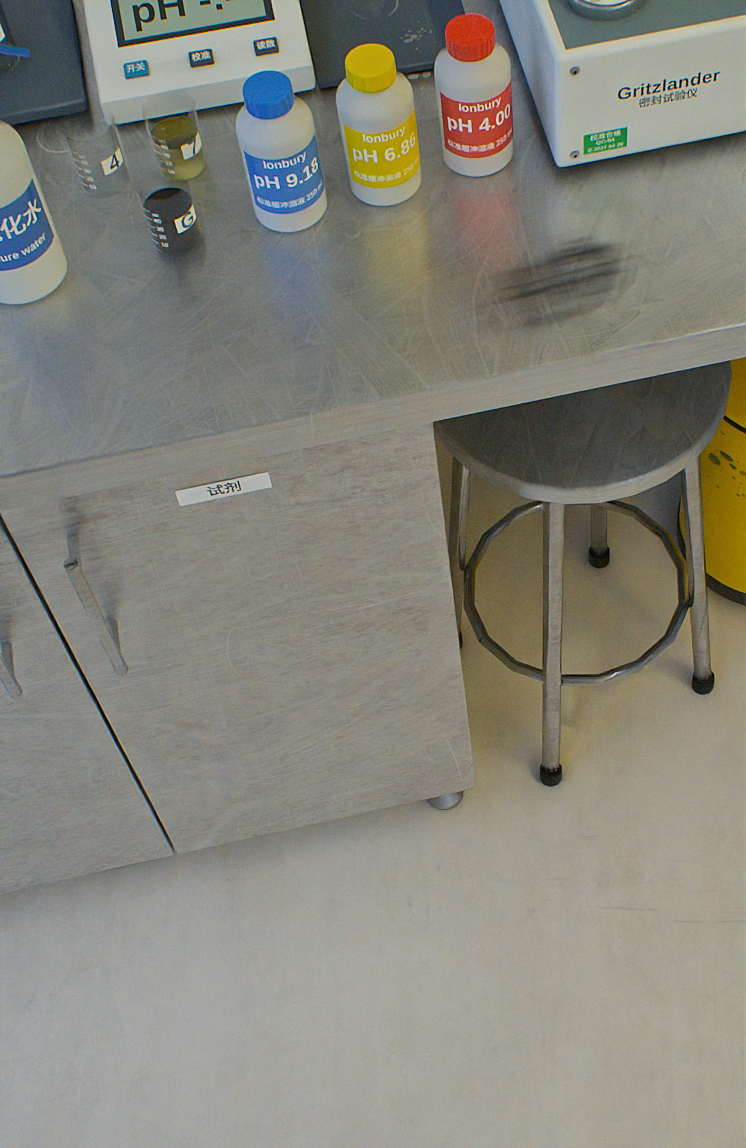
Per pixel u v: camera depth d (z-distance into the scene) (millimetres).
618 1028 1846
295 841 1982
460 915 1924
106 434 1223
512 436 1541
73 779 1652
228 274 1297
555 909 1921
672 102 1285
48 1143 1816
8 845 1741
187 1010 1884
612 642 2098
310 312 1273
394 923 1923
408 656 1589
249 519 1350
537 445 1535
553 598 1699
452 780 1838
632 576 2146
